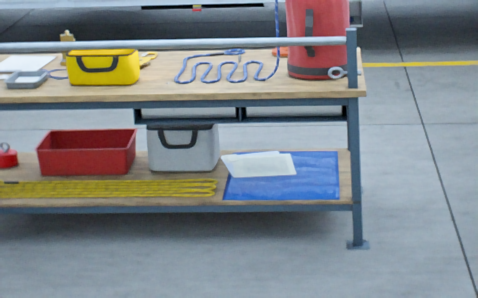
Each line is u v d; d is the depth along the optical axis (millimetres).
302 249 4501
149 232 4740
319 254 4445
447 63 7488
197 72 4661
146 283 4238
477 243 4494
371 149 5735
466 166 5421
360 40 8292
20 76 4670
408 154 5634
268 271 4304
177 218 4887
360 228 4480
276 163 4929
